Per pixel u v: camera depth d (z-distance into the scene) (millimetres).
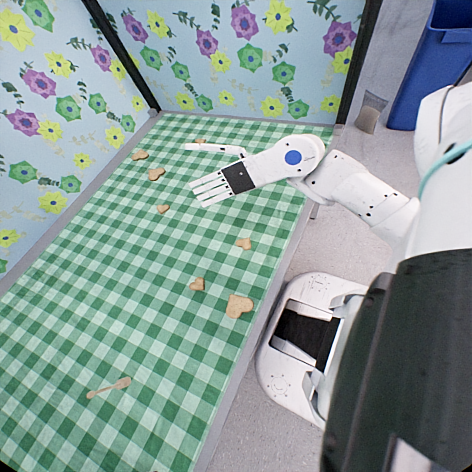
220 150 491
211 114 939
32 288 681
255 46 643
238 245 616
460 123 130
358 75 595
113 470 443
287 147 386
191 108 952
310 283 861
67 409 508
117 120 886
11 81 602
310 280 866
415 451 66
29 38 607
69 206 827
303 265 1271
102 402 501
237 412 1009
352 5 502
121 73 843
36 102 658
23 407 527
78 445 473
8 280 713
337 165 386
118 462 447
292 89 720
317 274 873
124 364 530
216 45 679
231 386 472
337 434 93
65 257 715
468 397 57
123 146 943
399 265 104
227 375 482
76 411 503
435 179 117
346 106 681
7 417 523
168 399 481
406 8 2344
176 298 584
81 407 505
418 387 67
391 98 1775
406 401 68
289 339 700
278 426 962
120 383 488
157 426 463
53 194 770
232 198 706
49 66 659
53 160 738
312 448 914
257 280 569
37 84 648
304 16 547
